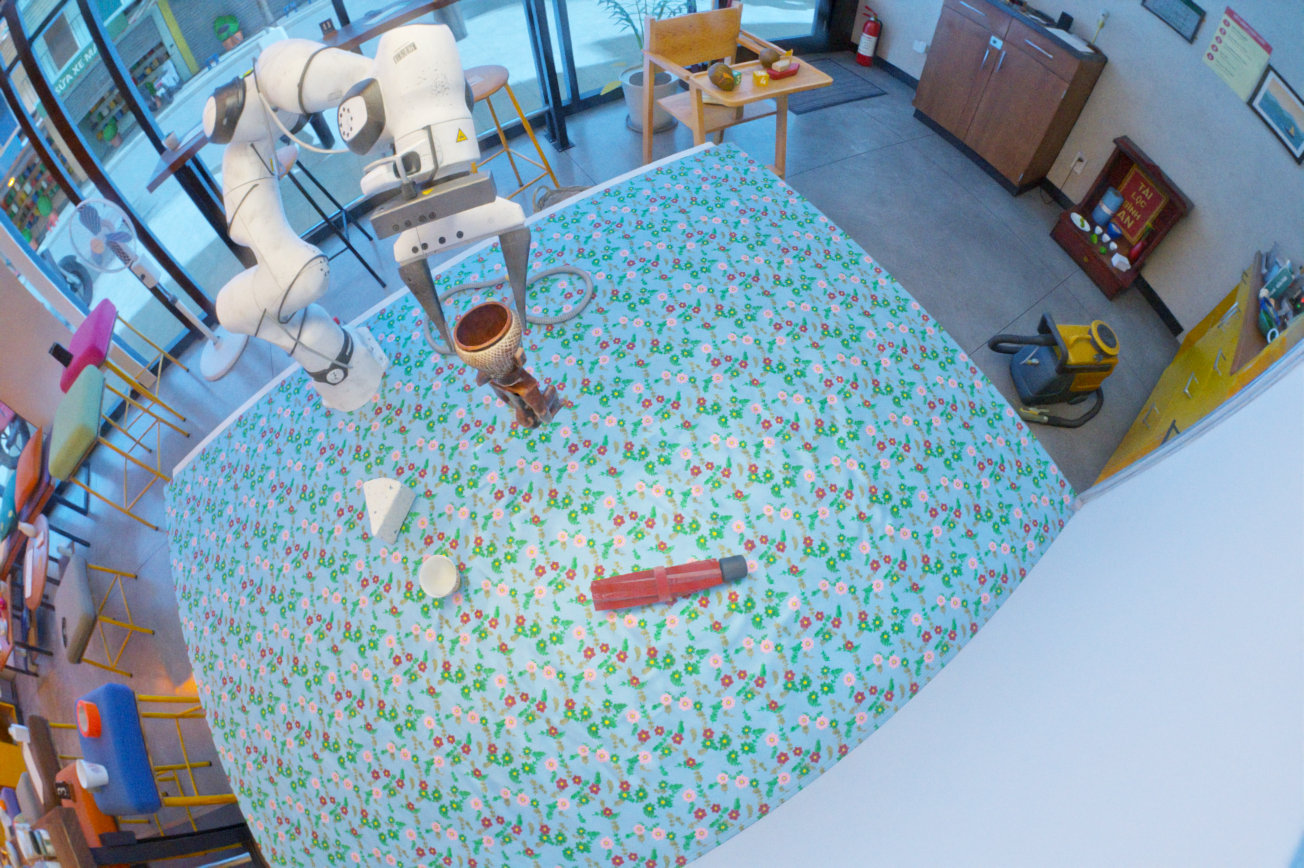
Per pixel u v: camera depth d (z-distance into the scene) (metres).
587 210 1.154
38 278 0.817
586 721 0.724
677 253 1.089
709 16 1.377
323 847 0.589
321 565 0.813
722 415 0.930
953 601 0.788
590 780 0.685
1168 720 0.216
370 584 0.803
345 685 0.726
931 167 2.328
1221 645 0.213
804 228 1.127
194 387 1.820
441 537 0.840
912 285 1.958
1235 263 1.328
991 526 0.839
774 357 0.979
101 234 0.916
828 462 0.893
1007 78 1.776
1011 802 0.304
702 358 0.978
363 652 0.753
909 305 1.038
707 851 0.637
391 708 0.717
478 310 0.564
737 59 2.676
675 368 0.970
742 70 1.348
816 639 0.773
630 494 0.872
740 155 1.245
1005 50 1.666
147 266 1.245
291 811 0.610
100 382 1.080
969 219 2.161
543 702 0.735
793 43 2.728
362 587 0.800
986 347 1.840
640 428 0.921
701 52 1.510
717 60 2.394
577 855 0.632
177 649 1.311
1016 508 0.852
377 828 0.623
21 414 1.015
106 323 1.177
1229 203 1.200
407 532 0.843
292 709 0.697
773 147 2.331
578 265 1.079
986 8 1.570
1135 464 0.670
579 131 2.406
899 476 0.881
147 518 1.535
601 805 0.669
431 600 0.796
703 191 1.178
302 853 0.575
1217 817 0.103
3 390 0.820
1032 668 0.493
